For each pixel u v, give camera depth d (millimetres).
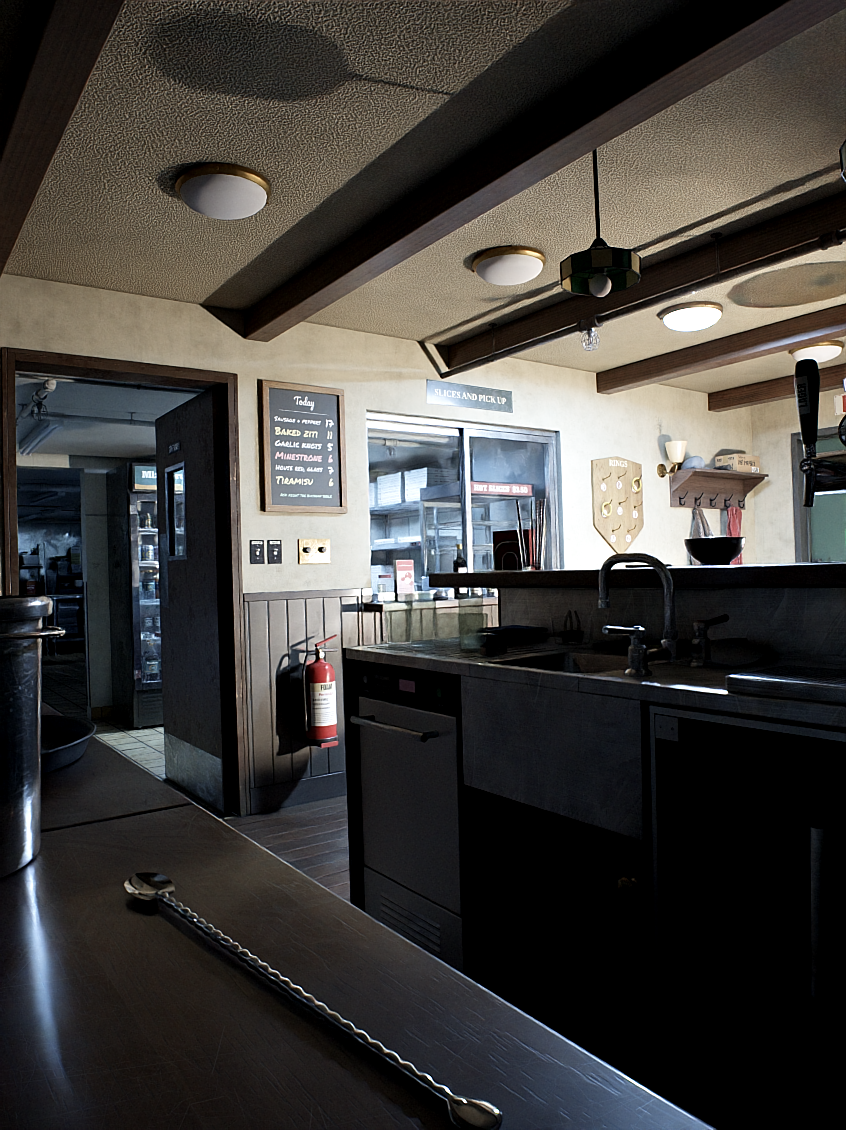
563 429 4936
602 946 1482
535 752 1615
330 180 2486
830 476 1350
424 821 1971
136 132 2162
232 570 3653
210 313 3629
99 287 3328
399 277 3349
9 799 475
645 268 3301
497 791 1714
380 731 2129
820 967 1066
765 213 2792
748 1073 1221
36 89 1735
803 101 2090
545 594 2401
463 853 1812
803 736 1147
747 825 1223
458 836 1859
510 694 1674
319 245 2989
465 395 4486
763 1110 1199
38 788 512
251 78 1942
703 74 1763
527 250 3053
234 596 3655
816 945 1069
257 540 3736
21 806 486
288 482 3827
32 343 3185
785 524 5930
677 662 1671
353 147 2292
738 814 1236
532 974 1641
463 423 4529
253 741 3693
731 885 1247
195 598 3915
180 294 3456
